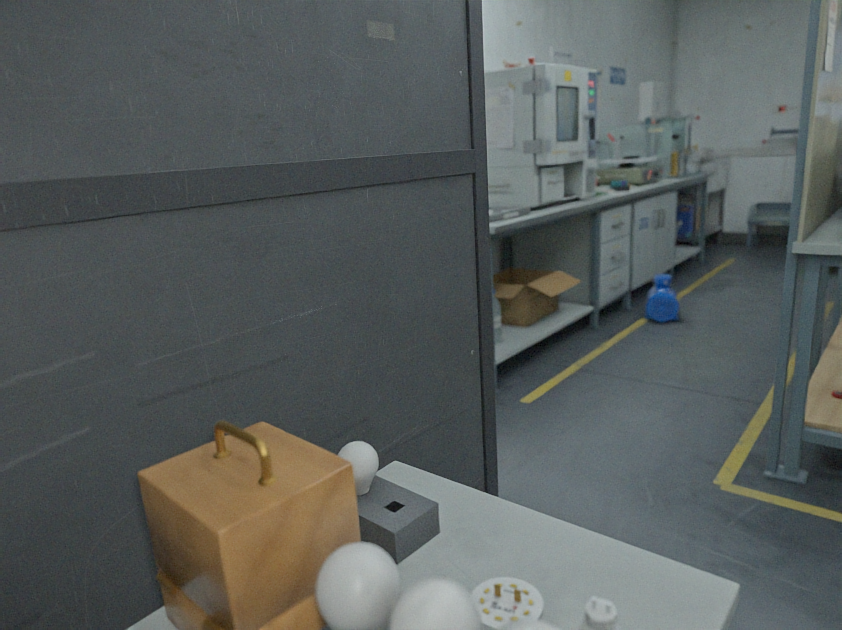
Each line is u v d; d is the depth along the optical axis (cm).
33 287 55.1
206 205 66.7
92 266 58.8
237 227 70.7
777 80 572.1
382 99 86.4
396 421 97.5
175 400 67.2
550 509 196.7
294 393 80.3
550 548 60.1
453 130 99.9
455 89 99.0
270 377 77.0
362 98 83.4
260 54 70.3
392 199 90.5
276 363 77.4
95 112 57.4
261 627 45.3
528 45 408.4
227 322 71.2
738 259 553.8
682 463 219.1
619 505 196.5
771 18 563.4
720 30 591.3
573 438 242.3
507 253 404.5
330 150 80.1
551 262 390.0
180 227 65.3
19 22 51.9
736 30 583.0
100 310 59.9
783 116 576.0
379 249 89.6
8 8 51.2
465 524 64.7
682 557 170.7
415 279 96.9
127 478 64.1
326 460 50.1
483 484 120.9
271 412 77.8
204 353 69.3
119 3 57.9
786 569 163.6
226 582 42.4
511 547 60.6
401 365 96.7
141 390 64.1
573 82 312.1
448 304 104.6
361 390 90.3
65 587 60.5
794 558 167.5
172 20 62.0
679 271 520.9
